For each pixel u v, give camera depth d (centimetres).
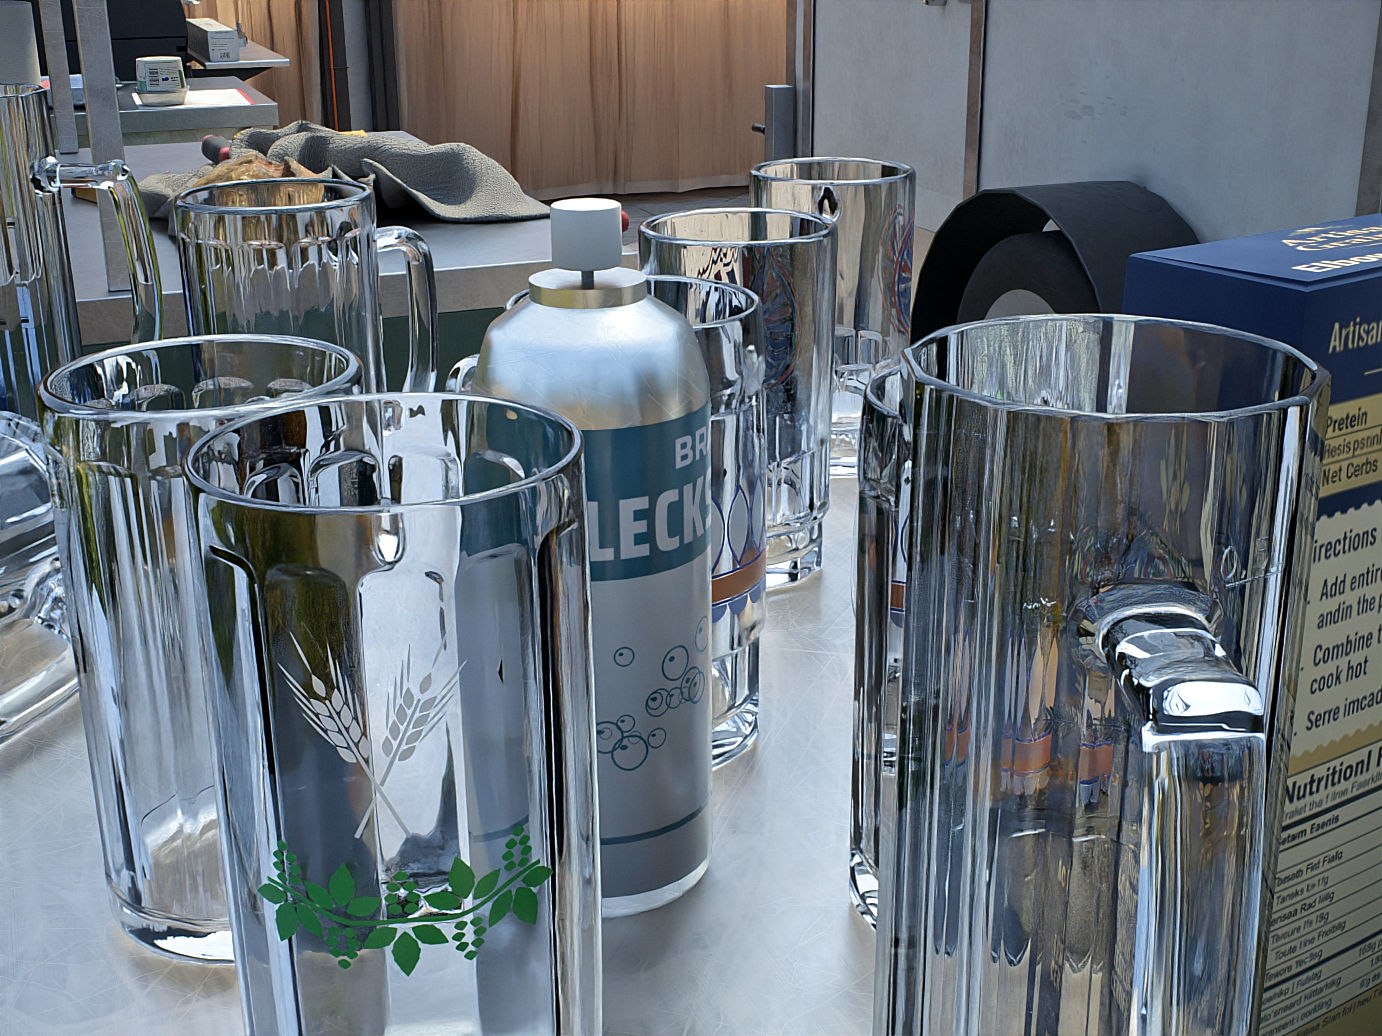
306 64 658.3
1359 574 34.7
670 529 46.6
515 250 160.8
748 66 721.8
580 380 44.7
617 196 743.2
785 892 51.2
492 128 691.0
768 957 48.1
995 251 342.7
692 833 50.4
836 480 87.3
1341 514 33.9
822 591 73.4
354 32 678.3
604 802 48.5
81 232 171.7
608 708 47.6
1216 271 33.3
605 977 47.3
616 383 44.8
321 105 682.4
